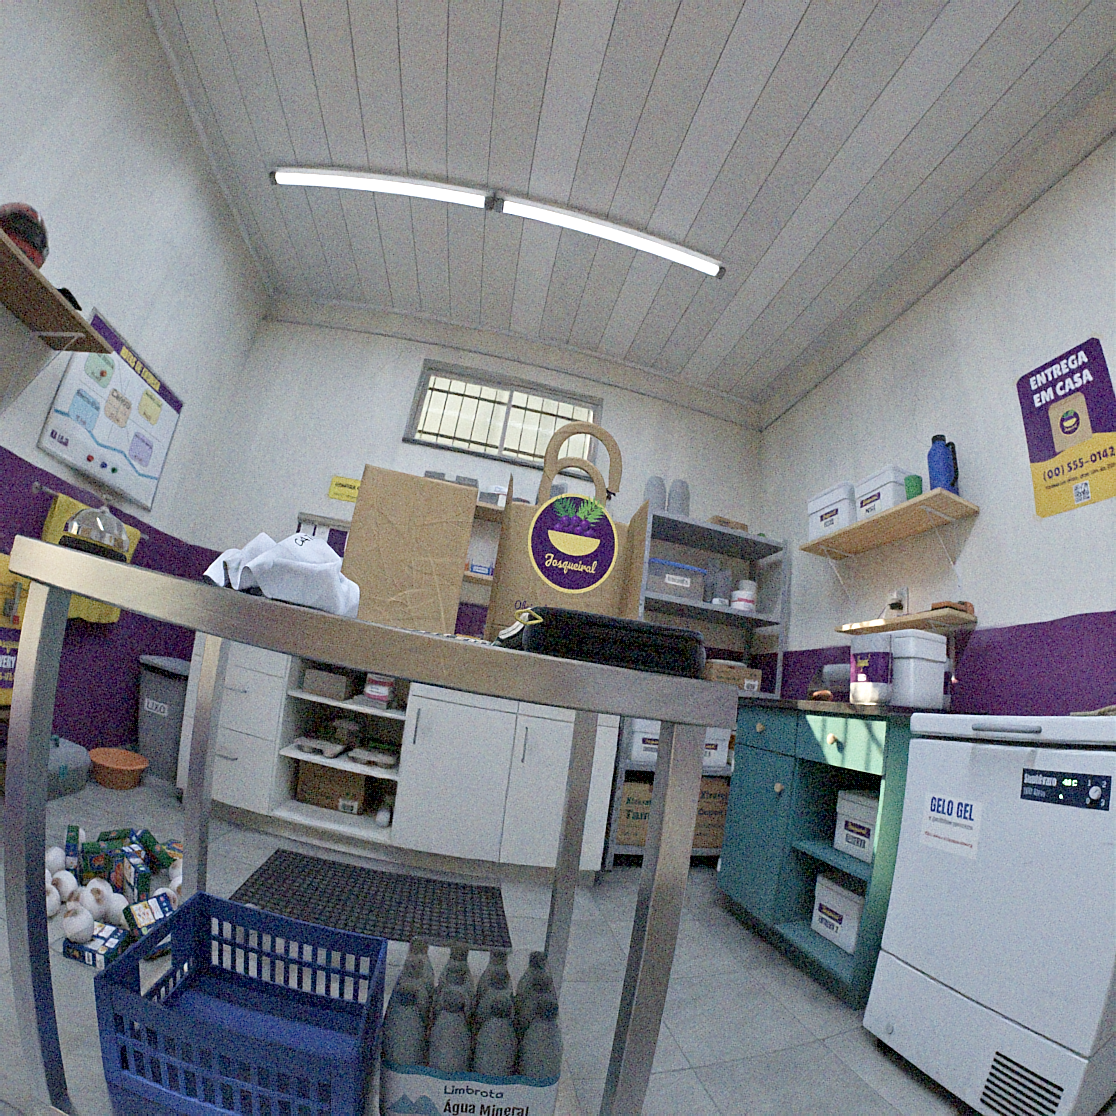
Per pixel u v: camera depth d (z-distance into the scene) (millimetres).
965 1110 543
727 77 1249
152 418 1777
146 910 787
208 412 2267
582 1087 763
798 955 1315
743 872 1672
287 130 1534
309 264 2388
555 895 779
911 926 855
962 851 789
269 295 2597
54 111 707
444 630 716
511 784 1896
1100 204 814
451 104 1483
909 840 946
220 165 1650
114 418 1512
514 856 1845
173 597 345
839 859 1279
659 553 2882
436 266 2408
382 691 1999
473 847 1819
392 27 1157
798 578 2563
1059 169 930
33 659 312
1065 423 1057
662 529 2695
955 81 954
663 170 1693
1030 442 1198
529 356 2927
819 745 1431
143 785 1626
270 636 361
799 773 1536
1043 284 1099
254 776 1672
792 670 2476
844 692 2034
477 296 2627
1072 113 809
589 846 1915
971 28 766
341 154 1692
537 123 1556
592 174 1771
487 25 1169
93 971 594
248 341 2508
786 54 1108
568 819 806
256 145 1581
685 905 1814
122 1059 323
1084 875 503
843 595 2160
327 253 2309
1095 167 796
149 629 2004
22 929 253
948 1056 618
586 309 2632
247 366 2533
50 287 808
